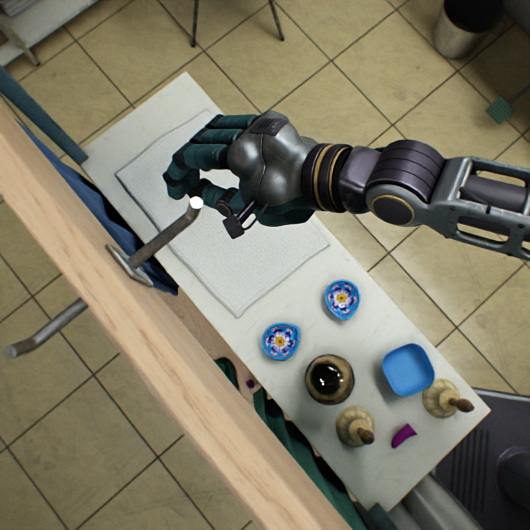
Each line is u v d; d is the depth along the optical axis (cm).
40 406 197.1
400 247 213.3
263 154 59.5
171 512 190.9
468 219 51.6
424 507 99.4
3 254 208.3
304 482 34.4
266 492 27.7
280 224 66.8
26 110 88.8
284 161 59.7
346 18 234.0
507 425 173.0
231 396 34.3
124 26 230.2
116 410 197.6
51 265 208.0
